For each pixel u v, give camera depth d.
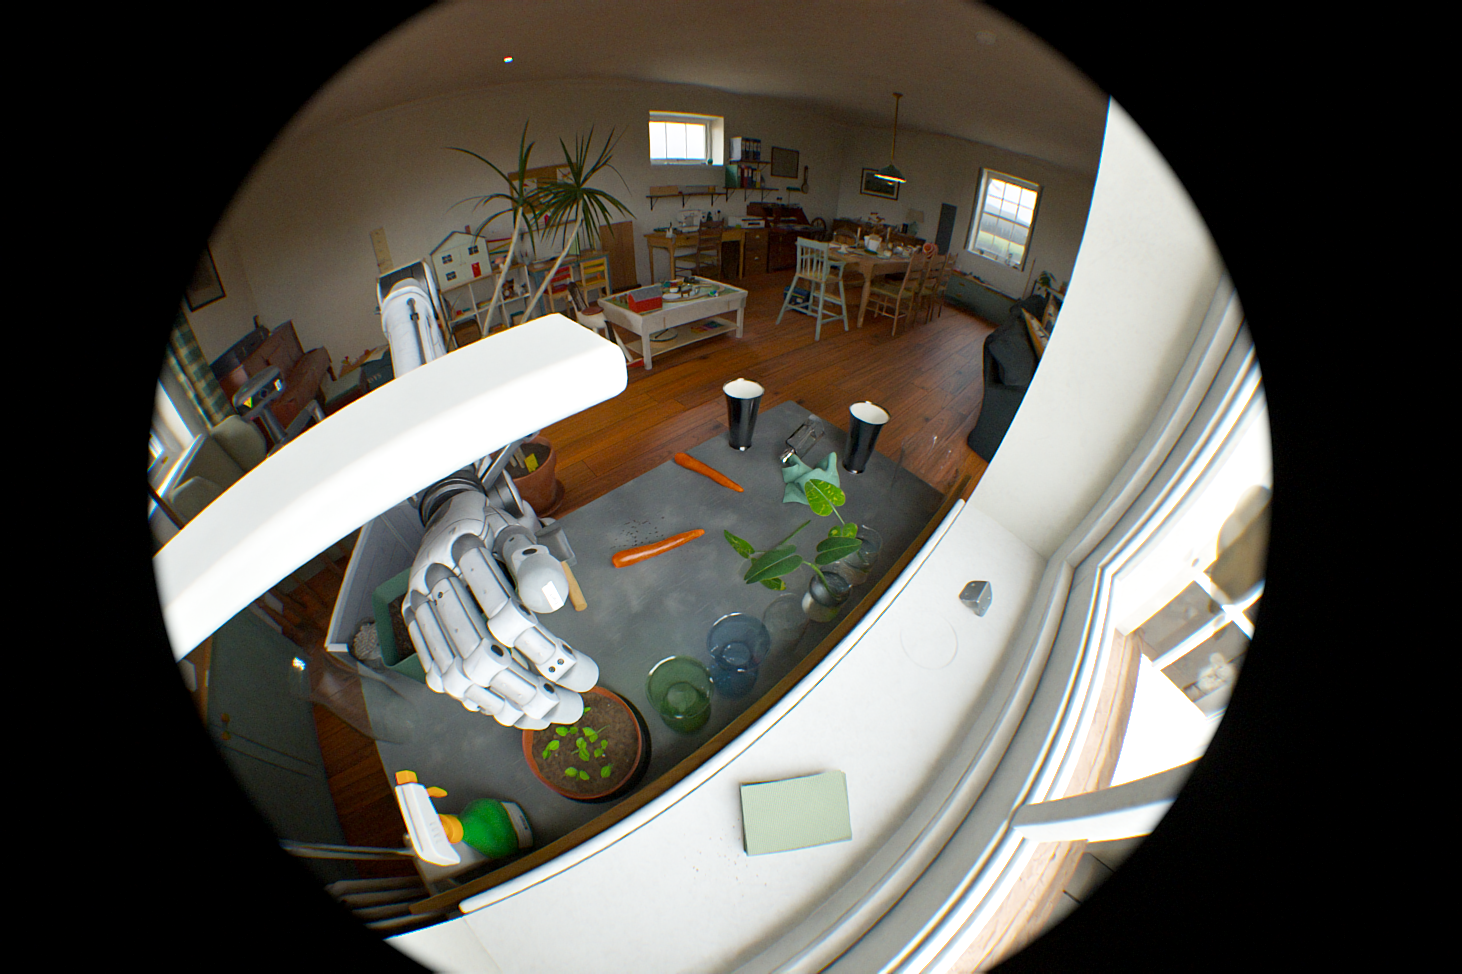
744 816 0.233
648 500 0.767
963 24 0.757
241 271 1.299
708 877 0.204
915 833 0.192
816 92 2.963
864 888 0.166
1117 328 0.231
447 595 0.170
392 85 1.107
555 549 0.671
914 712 0.301
